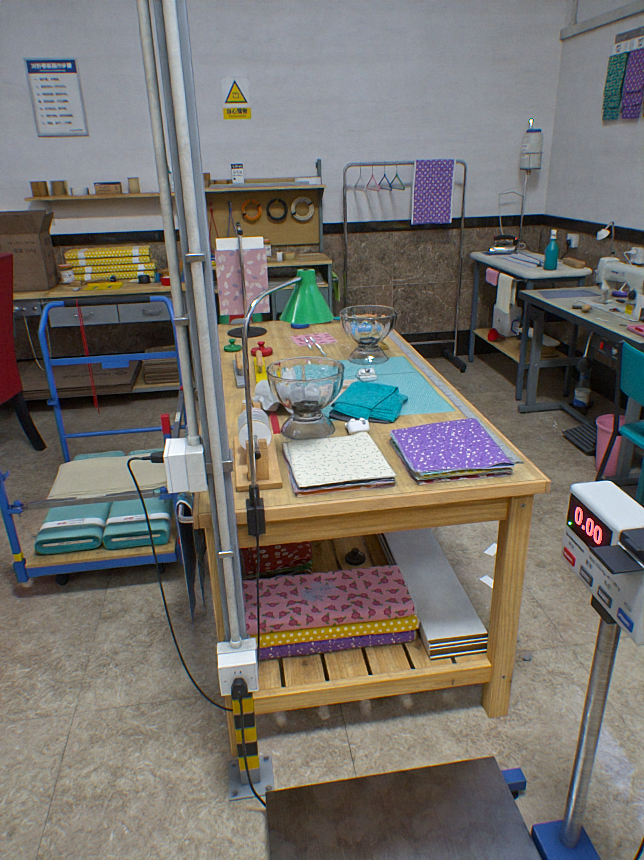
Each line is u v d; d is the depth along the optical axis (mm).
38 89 4035
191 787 1670
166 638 2196
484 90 4446
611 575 1076
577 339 4495
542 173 4732
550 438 3642
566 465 3324
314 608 1814
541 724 1825
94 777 1705
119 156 4260
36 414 4210
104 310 4023
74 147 4199
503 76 4429
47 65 3992
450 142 4547
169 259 1136
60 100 4077
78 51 3995
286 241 4595
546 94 4519
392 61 4286
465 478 1527
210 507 1330
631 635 1033
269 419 1914
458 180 4659
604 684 1207
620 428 2648
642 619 1003
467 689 1951
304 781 1678
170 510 2520
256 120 4301
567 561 1223
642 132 3652
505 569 1636
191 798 1641
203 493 1498
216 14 4029
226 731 1831
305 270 1407
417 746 1768
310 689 1723
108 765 1738
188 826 1572
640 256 3676
